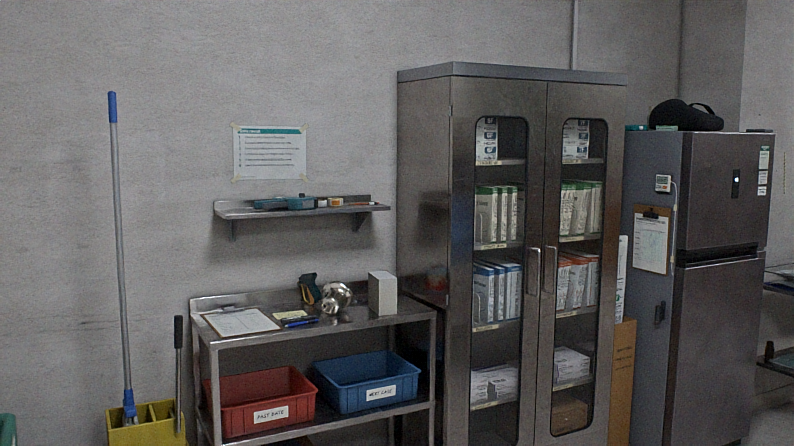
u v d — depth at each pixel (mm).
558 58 3204
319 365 2709
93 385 2368
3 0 2086
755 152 3009
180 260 2463
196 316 2456
